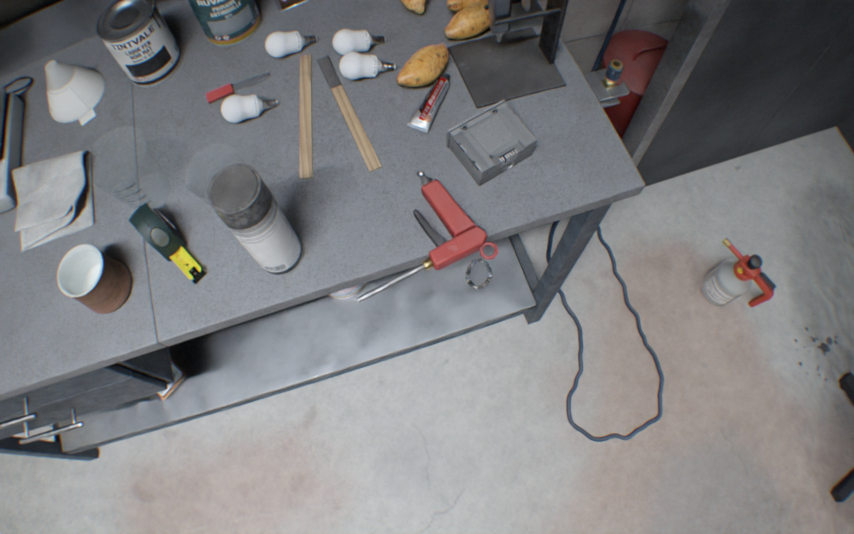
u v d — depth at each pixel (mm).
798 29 1127
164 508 1467
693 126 1465
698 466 1468
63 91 838
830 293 1639
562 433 1524
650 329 1623
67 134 868
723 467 1462
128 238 788
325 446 1531
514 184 799
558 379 1581
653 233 1736
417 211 765
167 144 847
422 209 788
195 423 1559
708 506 1424
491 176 791
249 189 581
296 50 886
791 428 1489
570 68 875
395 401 1573
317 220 787
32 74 931
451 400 1570
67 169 809
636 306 1651
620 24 1512
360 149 824
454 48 889
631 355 1597
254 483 1495
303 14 939
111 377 895
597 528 1422
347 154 825
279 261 713
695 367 1575
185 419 1385
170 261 765
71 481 1492
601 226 1750
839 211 1748
